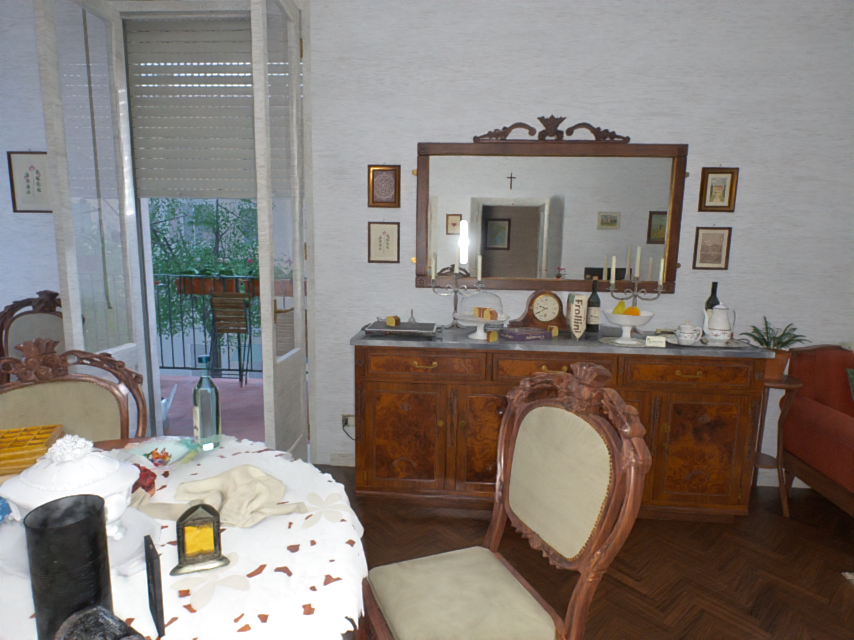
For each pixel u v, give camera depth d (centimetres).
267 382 249.6
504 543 234.3
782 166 270.0
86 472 93.8
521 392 154.5
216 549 94.1
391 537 237.4
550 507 133.6
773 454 294.1
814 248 275.2
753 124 267.8
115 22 277.0
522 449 148.7
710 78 265.8
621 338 251.2
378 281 294.4
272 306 243.3
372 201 285.9
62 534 72.0
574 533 124.8
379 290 295.2
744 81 264.9
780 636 180.9
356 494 260.5
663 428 245.3
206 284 488.4
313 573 92.7
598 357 242.3
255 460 140.0
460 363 247.0
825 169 268.7
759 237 276.3
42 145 295.7
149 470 120.0
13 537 100.6
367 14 272.5
